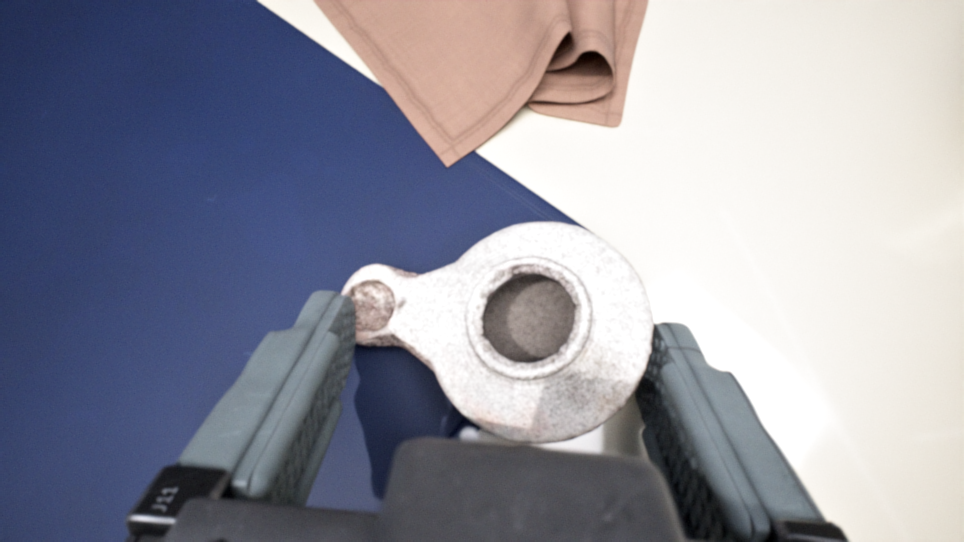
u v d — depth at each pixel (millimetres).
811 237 185
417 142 206
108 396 182
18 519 171
